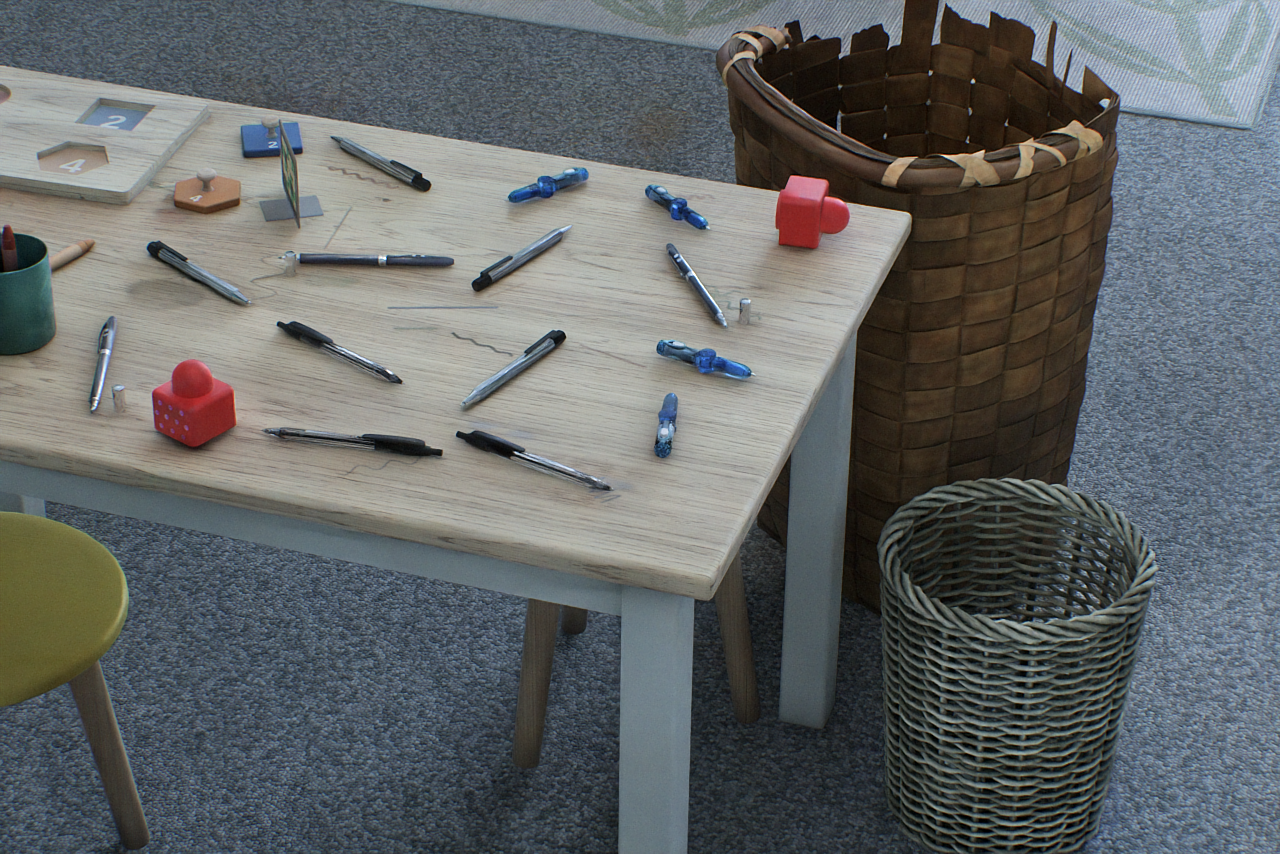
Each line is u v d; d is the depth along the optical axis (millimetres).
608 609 2235
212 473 2237
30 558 2543
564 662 2920
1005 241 2743
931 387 2813
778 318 2449
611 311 2455
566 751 2800
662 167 3831
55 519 3120
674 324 2438
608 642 2949
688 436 2291
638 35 4170
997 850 2651
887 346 2785
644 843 2320
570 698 2870
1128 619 2547
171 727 2823
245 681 2886
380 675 2897
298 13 4223
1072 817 2666
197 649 2929
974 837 2650
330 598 3006
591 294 2478
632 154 3862
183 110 2733
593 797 2743
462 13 4230
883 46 2988
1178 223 3721
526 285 2490
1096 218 2836
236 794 2739
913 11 2974
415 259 2508
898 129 3036
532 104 3983
